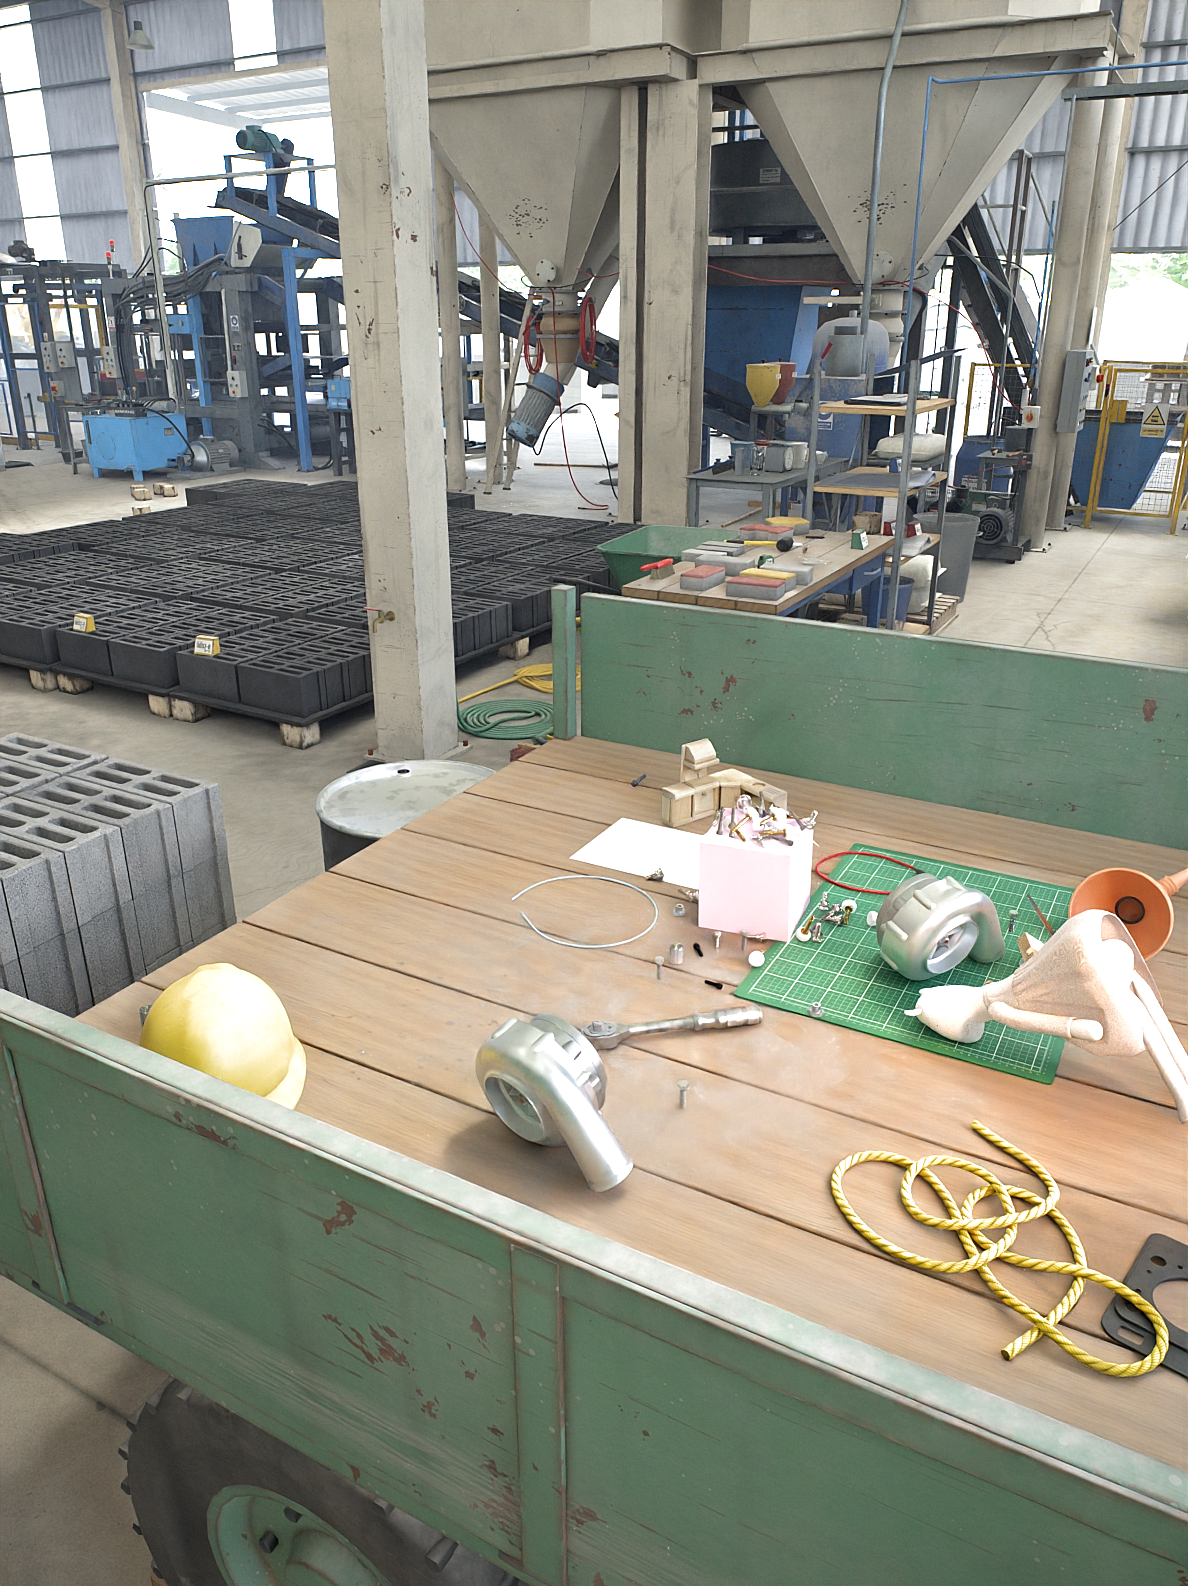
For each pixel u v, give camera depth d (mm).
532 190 10185
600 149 9748
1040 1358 1103
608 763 2576
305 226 14541
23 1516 1838
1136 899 1839
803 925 1885
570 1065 1311
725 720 2547
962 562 7549
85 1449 1950
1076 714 2176
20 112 24536
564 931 1876
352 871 2078
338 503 9667
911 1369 695
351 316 4335
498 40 9358
